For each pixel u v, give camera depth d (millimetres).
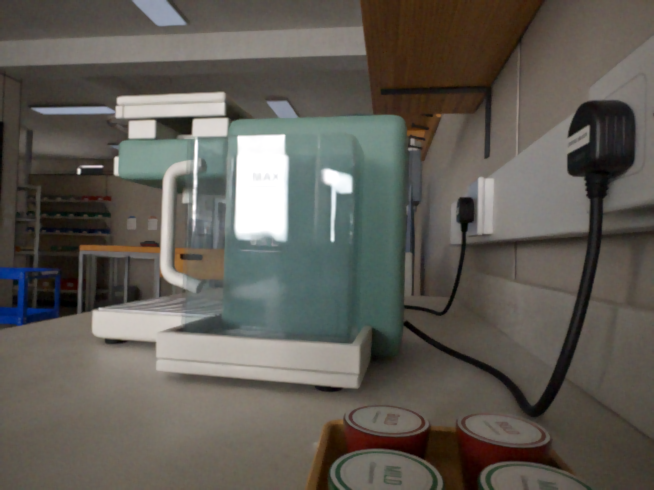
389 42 644
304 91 5292
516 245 626
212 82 5087
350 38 3732
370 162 388
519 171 503
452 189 1275
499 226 588
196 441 228
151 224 6939
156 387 312
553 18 498
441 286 1476
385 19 580
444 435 203
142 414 262
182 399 289
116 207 7029
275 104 5700
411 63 713
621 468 212
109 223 7031
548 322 406
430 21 582
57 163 10065
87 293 6416
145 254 2785
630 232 314
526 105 590
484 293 678
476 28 597
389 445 164
